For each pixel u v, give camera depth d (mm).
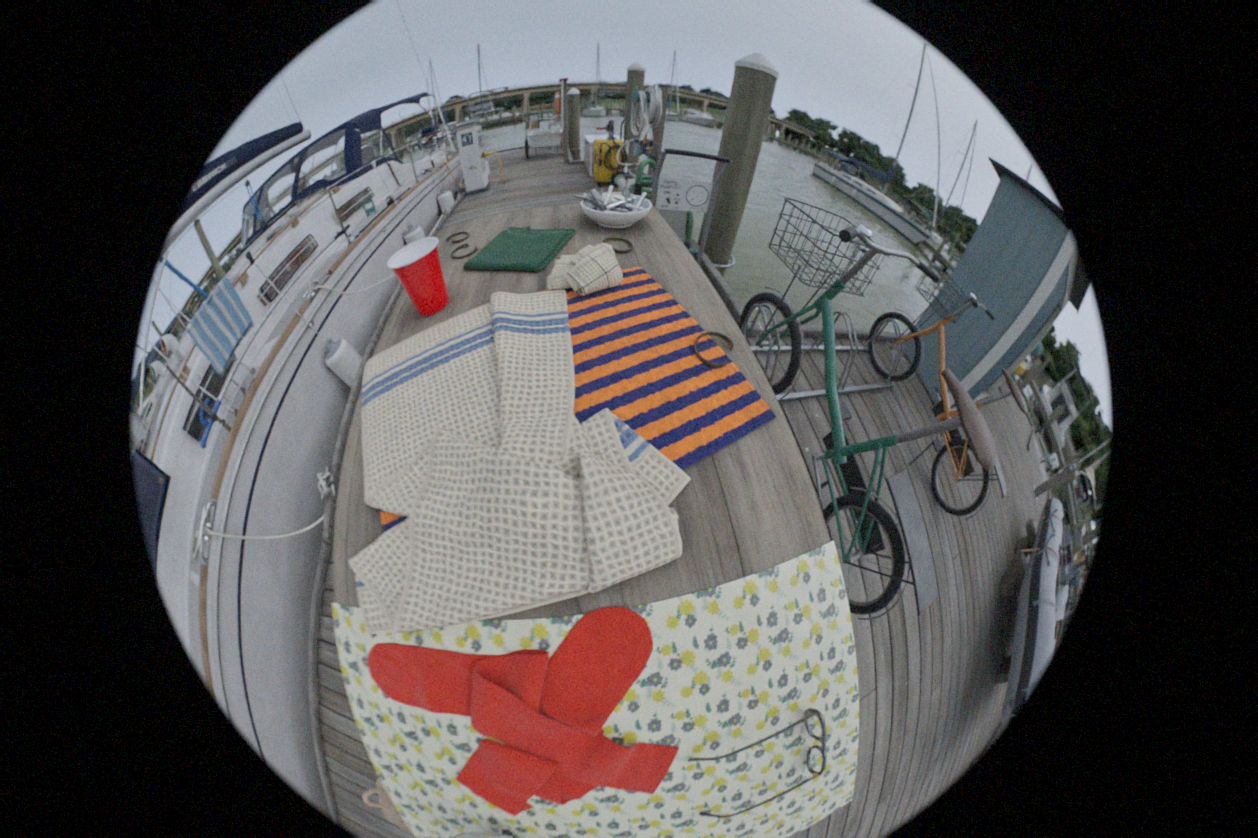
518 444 293
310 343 1114
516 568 242
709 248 2086
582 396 360
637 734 181
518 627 234
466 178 2817
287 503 924
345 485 282
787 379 1168
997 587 723
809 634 230
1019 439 1577
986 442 309
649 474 312
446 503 263
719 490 314
